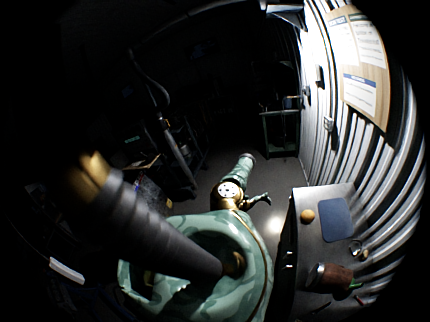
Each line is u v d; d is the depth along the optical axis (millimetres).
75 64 1811
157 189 1896
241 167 420
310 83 931
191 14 624
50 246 1476
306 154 1557
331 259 296
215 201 301
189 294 128
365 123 333
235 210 255
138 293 145
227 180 357
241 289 118
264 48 2626
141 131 1397
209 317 88
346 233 334
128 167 1632
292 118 2085
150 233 61
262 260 154
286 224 827
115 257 1444
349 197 452
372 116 248
